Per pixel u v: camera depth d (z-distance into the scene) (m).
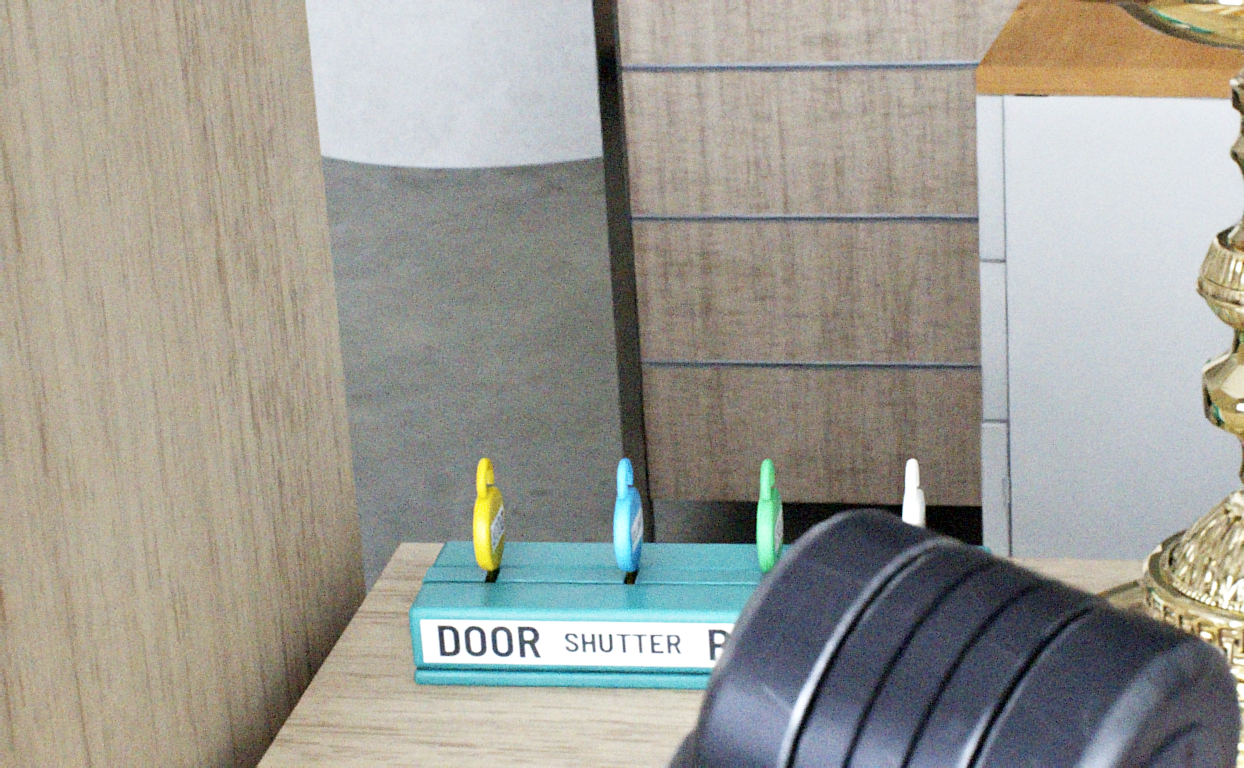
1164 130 2.207
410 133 4.826
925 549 0.510
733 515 3.489
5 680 0.877
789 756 0.494
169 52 0.999
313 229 1.150
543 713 1.067
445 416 3.835
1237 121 2.189
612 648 1.074
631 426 3.250
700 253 3.166
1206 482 2.293
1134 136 2.215
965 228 3.097
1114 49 2.247
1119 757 0.471
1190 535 0.989
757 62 3.080
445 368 3.993
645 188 3.152
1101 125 2.219
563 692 1.081
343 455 1.190
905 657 0.488
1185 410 2.278
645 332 3.210
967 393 3.160
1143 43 2.257
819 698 0.491
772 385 3.202
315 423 1.155
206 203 1.035
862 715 0.487
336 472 1.181
